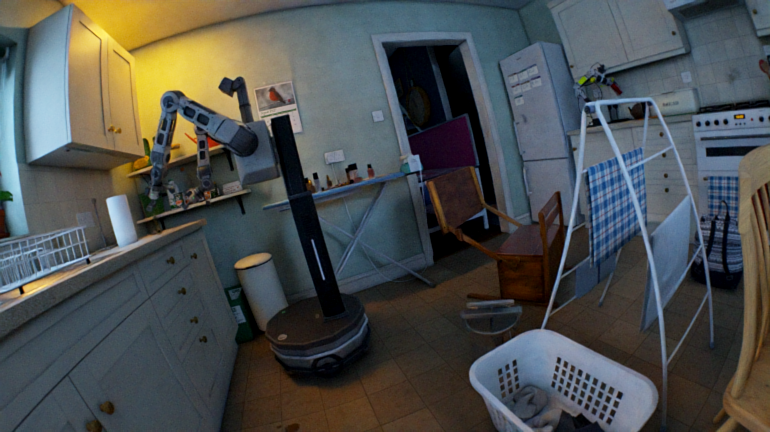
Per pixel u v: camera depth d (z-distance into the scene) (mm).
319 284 1377
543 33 2492
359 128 2247
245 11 1850
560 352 793
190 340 989
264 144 1224
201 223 1525
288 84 2064
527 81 2311
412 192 2379
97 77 977
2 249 491
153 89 1766
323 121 2165
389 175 1904
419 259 2438
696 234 931
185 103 992
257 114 2023
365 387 1167
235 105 1970
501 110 2628
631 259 1449
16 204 627
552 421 648
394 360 1327
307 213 1342
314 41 2099
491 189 3339
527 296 1452
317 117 2151
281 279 2142
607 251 758
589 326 1080
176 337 897
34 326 285
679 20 1093
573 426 613
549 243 1450
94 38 915
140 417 490
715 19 830
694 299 830
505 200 2678
